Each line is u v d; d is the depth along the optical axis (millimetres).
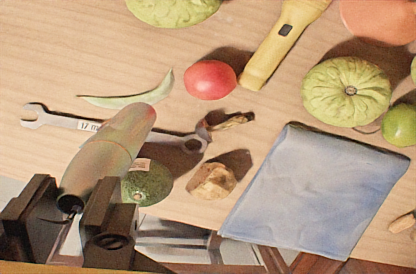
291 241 623
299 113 573
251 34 538
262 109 568
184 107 559
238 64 548
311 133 571
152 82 547
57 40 521
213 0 452
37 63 527
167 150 574
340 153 579
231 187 552
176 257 1647
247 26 534
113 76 540
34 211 145
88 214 141
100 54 531
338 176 599
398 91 574
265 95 562
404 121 533
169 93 551
